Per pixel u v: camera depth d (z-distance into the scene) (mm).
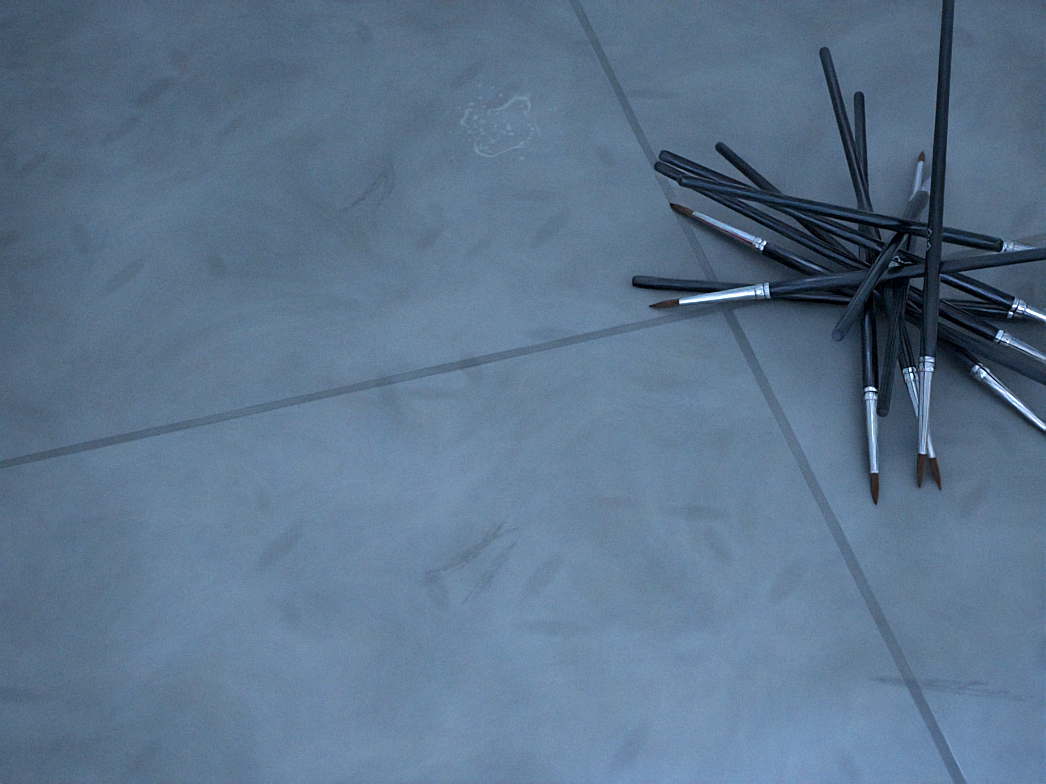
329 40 827
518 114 793
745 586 631
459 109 796
